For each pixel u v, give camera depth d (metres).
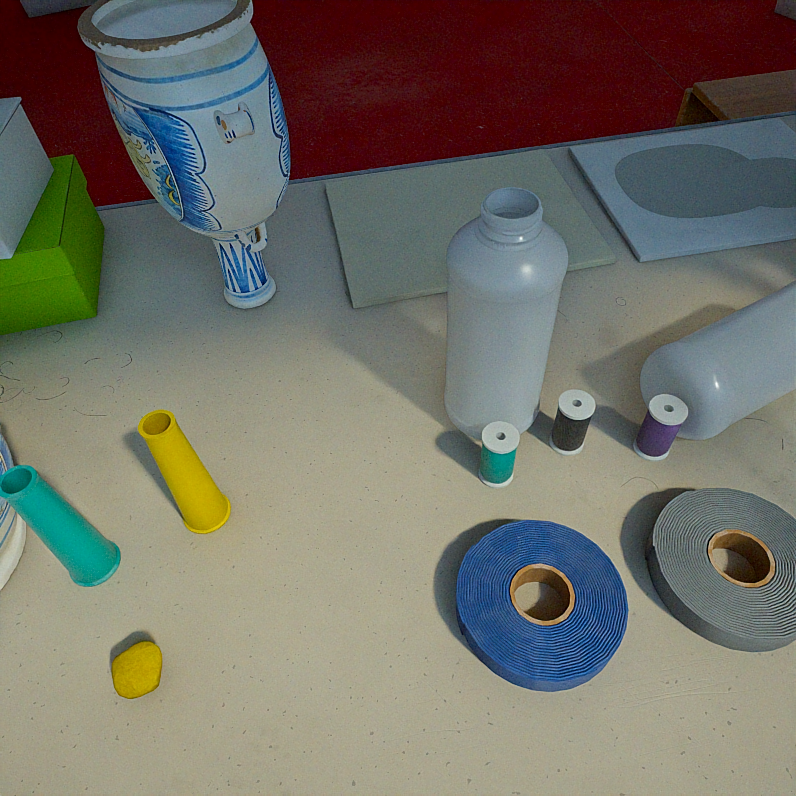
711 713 0.425
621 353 0.632
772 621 0.436
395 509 0.535
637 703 0.432
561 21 2.948
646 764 0.409
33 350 0.680
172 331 0.687
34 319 0.691
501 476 0.529
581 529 0.515
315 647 0.467
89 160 2.385
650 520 0.517
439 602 0.483
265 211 0.563
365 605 0.485
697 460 0.550
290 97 2.617
